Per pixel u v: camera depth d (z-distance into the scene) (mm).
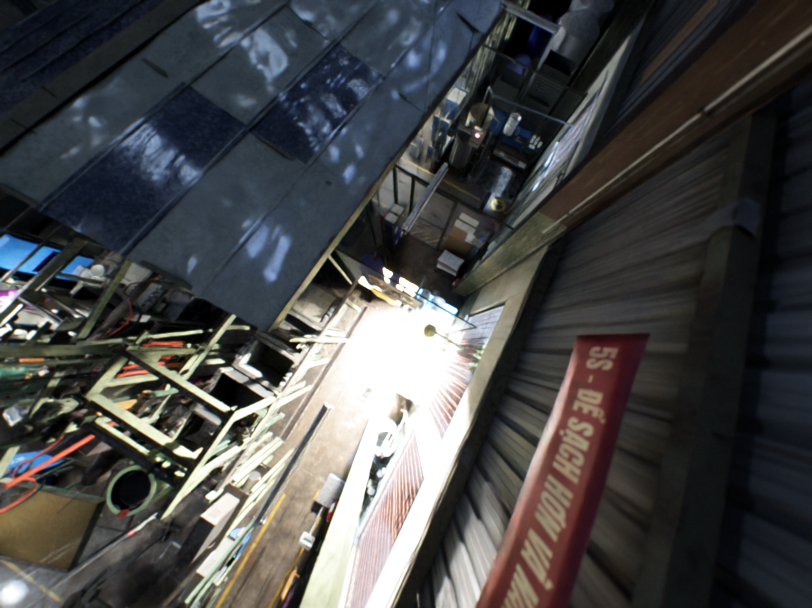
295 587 3623
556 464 936
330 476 4243
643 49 3148
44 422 1933
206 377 3740
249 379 3697
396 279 4772
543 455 1014
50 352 1910
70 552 3101
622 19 3711
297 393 4040
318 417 1912
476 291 4520
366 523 3364
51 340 3563
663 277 1107
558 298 1879
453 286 5033
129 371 2532
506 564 906
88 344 2152
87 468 2870
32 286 3273
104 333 3256
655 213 1404
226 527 2929
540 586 754
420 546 1566
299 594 3246
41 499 3194
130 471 3388
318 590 1166
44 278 3339
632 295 1221
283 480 1787
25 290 3066
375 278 3521
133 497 3310
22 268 3842
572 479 847
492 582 913
